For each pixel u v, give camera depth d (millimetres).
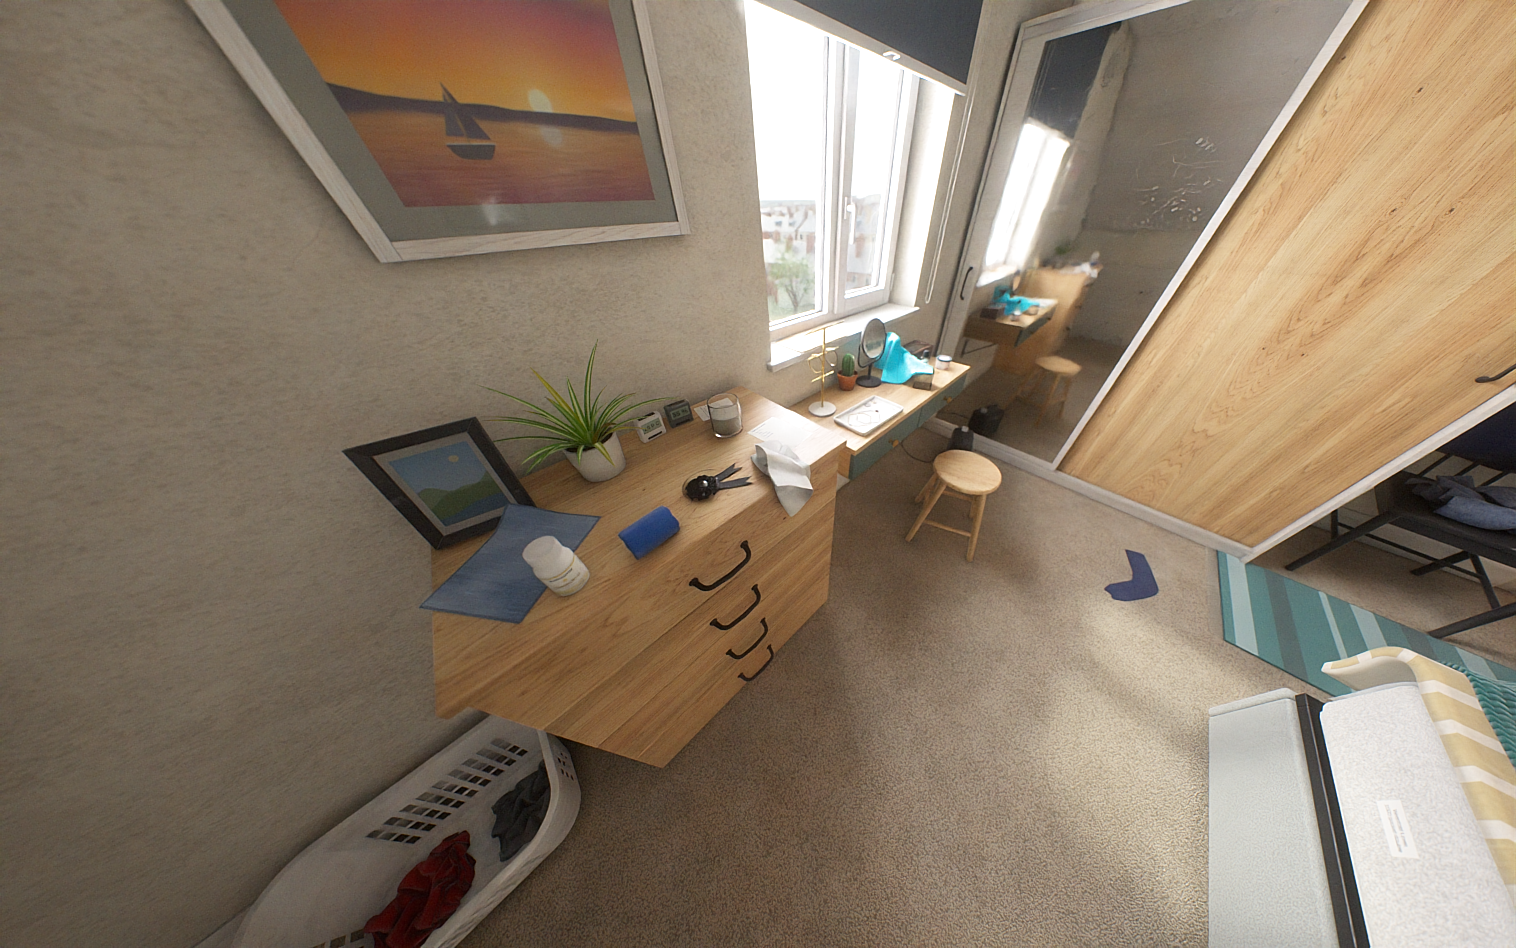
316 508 512
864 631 1295
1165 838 828
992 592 1405
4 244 290
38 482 348
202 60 316
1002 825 862
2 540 347
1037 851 822
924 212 1393
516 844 821
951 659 1201
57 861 472
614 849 846
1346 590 1342
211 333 384
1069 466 1856
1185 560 1490
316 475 497
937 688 1128
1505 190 779
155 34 296
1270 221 1039
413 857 833
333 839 704
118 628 426
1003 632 1270
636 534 504
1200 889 761
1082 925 729
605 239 612
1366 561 1446
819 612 1363
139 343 356
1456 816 503
